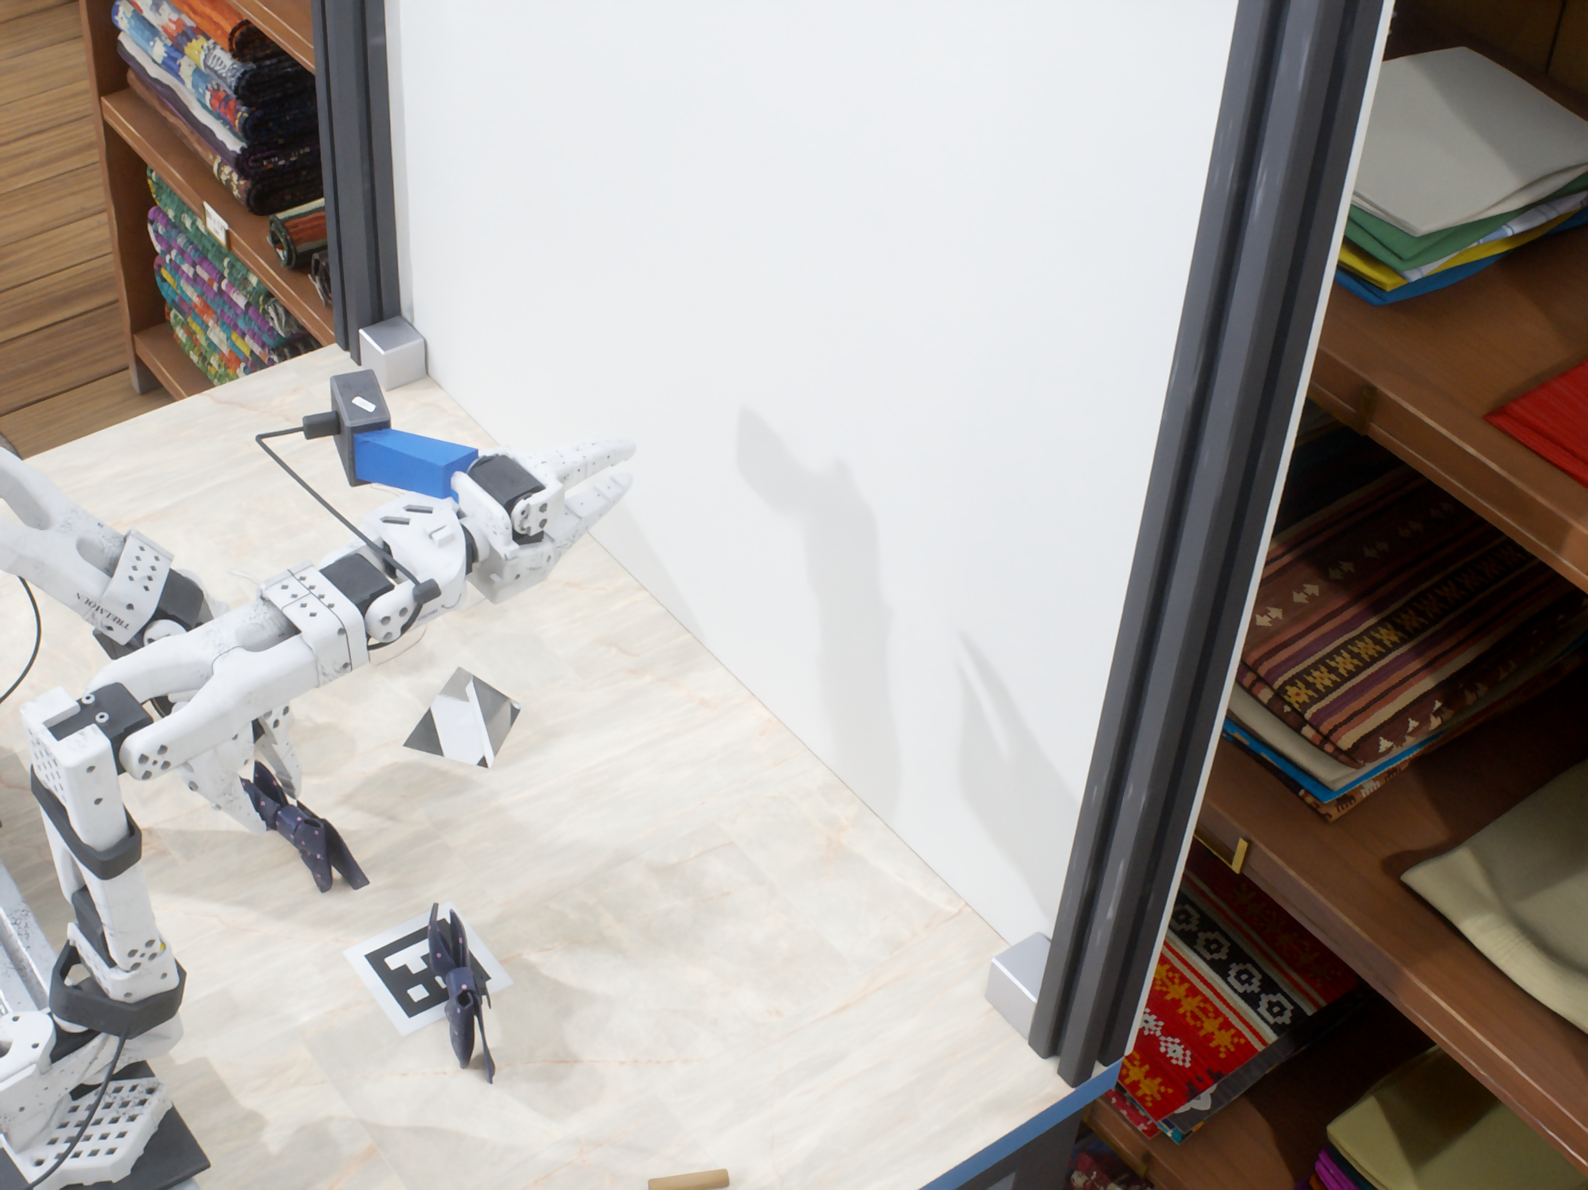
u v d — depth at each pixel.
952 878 1.278
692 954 1.237
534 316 1.457
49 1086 1.024
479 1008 1.140
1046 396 1.035
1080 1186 1.826
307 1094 1.149
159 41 2.599
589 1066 1.174
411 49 1.463
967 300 1.058
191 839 1.282
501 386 1.543
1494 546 1.506
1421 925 1.333
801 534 1.274
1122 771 1.043
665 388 1.344
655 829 1.309
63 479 1.534
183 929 1.230
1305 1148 1.629
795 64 1.100
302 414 1.603
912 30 1.011
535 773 1.339
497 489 1.046
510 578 1.062
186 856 1.272
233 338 2.799
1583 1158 1.224
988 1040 1.199
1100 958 1.103
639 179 1.275
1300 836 1.387
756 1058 1.184
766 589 1.334
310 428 1.065
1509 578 1.480
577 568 1.485
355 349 1.641
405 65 1.480
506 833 1.300
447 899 1.259
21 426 3.055
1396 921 1.335
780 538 1.296
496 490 1.046
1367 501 1.539
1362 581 1.469
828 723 1.332
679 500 1.384
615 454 1.091
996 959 1.198
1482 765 1.443
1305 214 0.829
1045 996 1.162
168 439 1.574
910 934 1.255
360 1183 1.108
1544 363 1.174
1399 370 1.159
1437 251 1.180
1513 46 1.472
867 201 1.095
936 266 1.068
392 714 1.371
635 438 1.402
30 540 1.095
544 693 1.392
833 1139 1.145
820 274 1.155
